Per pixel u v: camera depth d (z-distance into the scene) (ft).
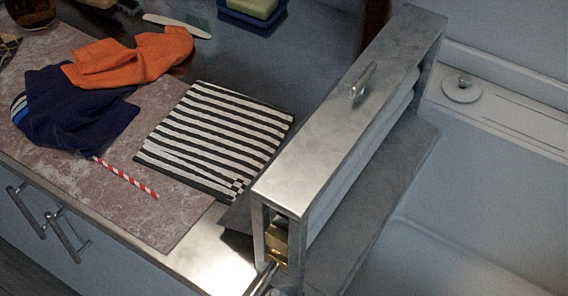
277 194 1.899
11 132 2.917
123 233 2.555
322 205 2.213
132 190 2.690
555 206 3.091
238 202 2.557
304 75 3.195
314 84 3.149
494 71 3.170
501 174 3.162
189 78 3.180
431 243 3.807
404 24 2.454
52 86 3.000
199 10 3.559
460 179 3.369
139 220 2.585
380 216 2.582
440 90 3.207
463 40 3.214
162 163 2.781
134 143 2.871
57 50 3.310
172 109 3.018
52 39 3.371
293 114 2.971
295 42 3.370
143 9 3.565
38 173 2.753
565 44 2.875
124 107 2.994
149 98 3.068
